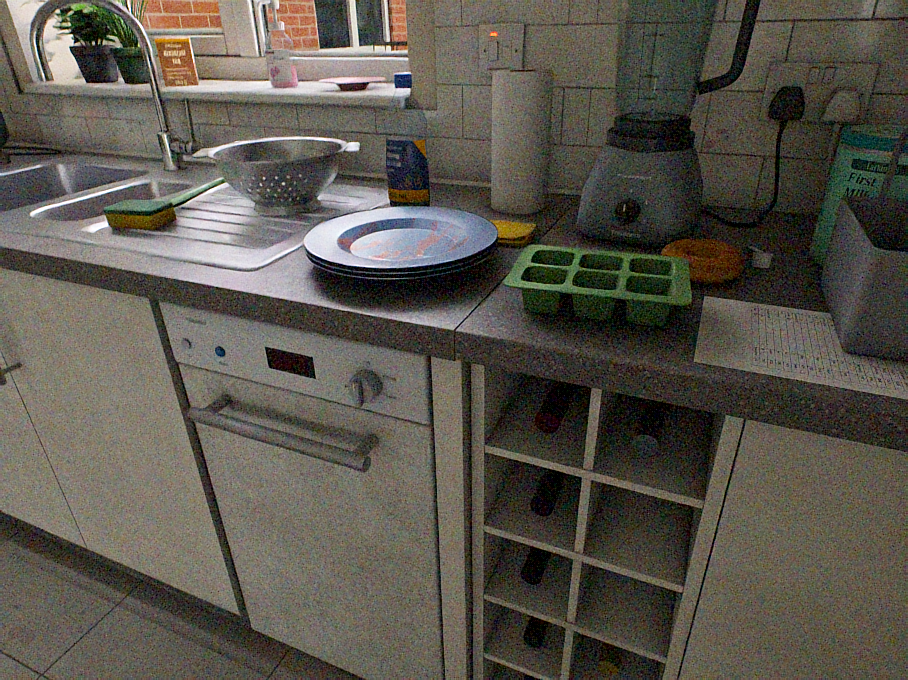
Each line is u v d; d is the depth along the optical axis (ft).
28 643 4.328
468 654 3.127
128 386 3.249
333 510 3.038
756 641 2.354
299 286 2.498
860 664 2.204
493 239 2.619
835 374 1.811
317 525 3.154
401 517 2.842
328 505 3.036
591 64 3.383
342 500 2.970
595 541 2.600
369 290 2.447
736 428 1.987
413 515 2.800
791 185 3.249
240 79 5.210
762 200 3.338
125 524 4.017
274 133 4.463
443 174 4.054
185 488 3.486
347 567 3.216
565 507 2.784
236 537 3.550
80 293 3.046
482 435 2.456
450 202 3.620
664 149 2.679
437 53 3.708
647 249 2.823
